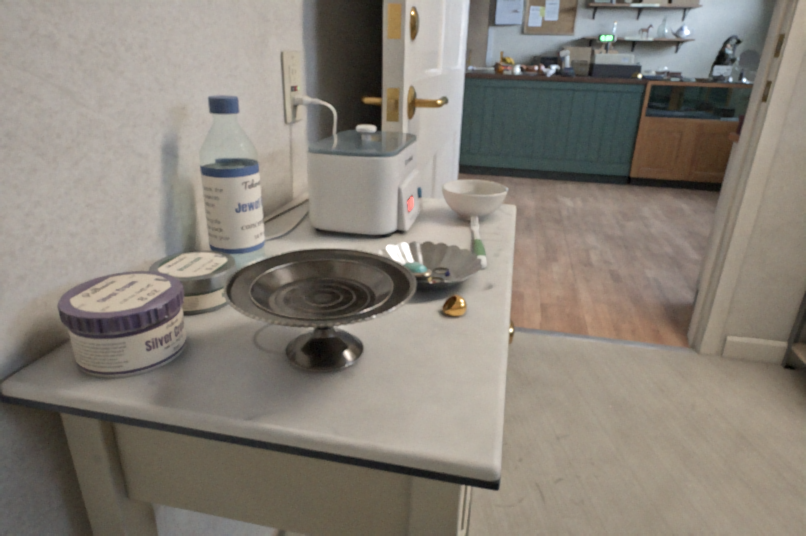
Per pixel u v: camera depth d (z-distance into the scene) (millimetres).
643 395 1850
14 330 436
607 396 1839
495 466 352
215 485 464
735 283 1981
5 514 446
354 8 1193
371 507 434
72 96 468
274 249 715
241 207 616
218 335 499
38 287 454
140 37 543
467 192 916
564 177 4968
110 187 524
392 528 438
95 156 501
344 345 461
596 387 1887
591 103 4663
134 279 472
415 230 807
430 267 665
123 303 428
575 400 1813
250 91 775
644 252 3208
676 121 4550
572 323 2333
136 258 572
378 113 1493
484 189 911
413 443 369
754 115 1813
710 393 1872
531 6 6283
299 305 440
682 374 1980
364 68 1316
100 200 513
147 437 460
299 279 489
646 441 1629
